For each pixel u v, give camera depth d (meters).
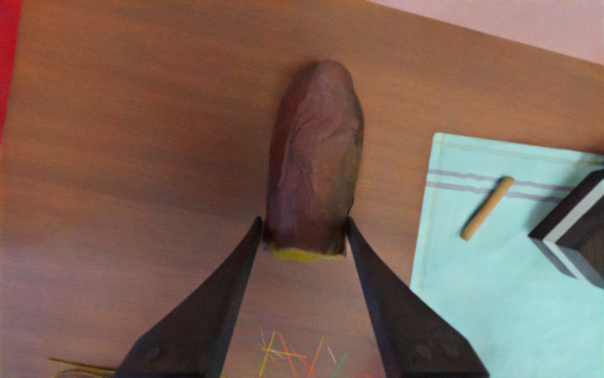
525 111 0.215
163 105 0.198
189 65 0.197
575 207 0.206
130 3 0.192
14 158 0.195
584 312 0.230
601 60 0.213
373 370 0.224
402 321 0.097
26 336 0.205
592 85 0.217
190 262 0.208
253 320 0.215
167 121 0.199
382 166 0.211
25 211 0.198
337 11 0.201
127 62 0.195
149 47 0.195
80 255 0.203
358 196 0.212
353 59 0.204
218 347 0.091
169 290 0.209
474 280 0.222
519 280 0.225
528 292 0.225
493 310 0.225
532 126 0.216
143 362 0.081
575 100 0.217
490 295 0.223
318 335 0.219
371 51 0.204
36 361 0.207
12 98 0.192
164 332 0.091
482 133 0.214
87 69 0.194
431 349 0.086
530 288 0.225
